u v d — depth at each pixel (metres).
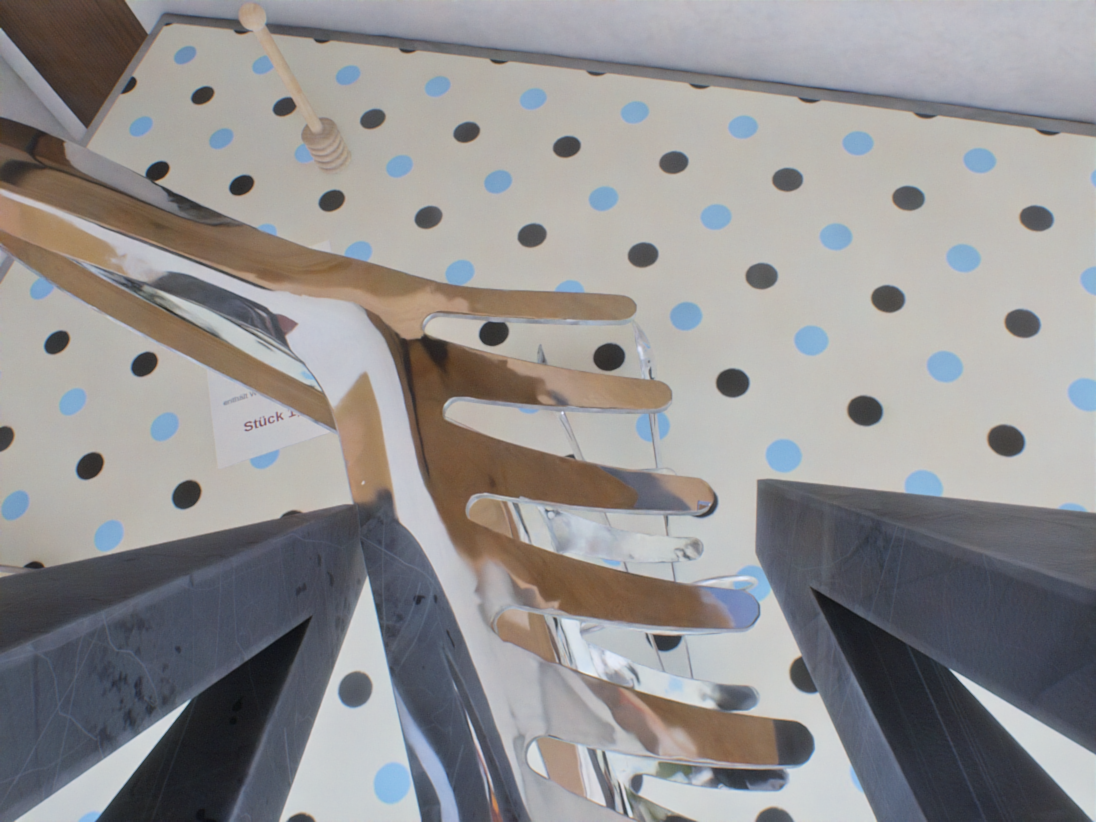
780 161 0.481
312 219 0.514
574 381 0.113
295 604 0.092
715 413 0.426
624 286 0.463
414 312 0.123
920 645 0.072
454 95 0.538
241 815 0.080
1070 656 0.053
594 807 0.087
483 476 0.108
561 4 0.507
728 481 0.411
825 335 0.434
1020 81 0.456
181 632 0.070
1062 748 0.344
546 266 0.476
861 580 0.083
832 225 0.459
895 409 0.413
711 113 0.502
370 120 0.540
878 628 0.091
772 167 0.480
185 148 0.555
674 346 0.444
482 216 0.496
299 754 0.093
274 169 0.535
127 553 0.081
